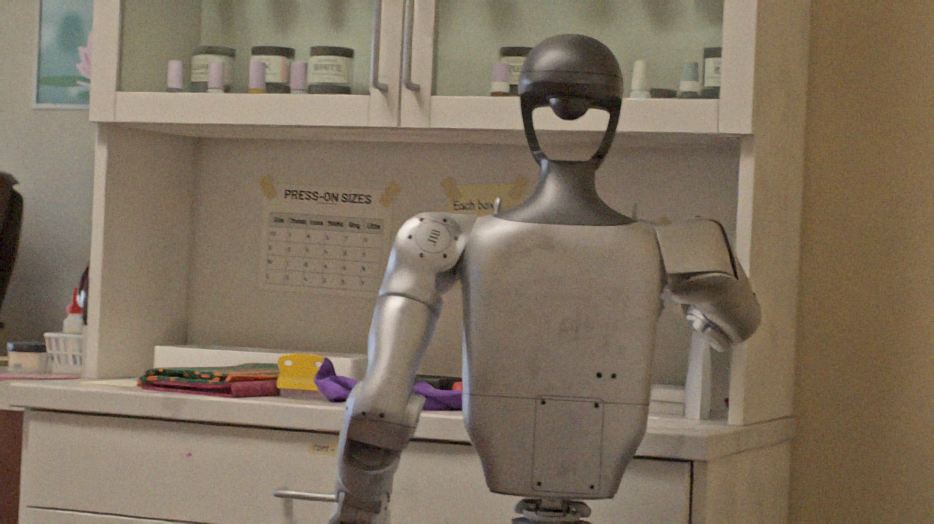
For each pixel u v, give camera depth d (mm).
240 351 2973
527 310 2178
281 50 2906
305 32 2987
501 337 2183
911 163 2678
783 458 2690
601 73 2184
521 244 2183
